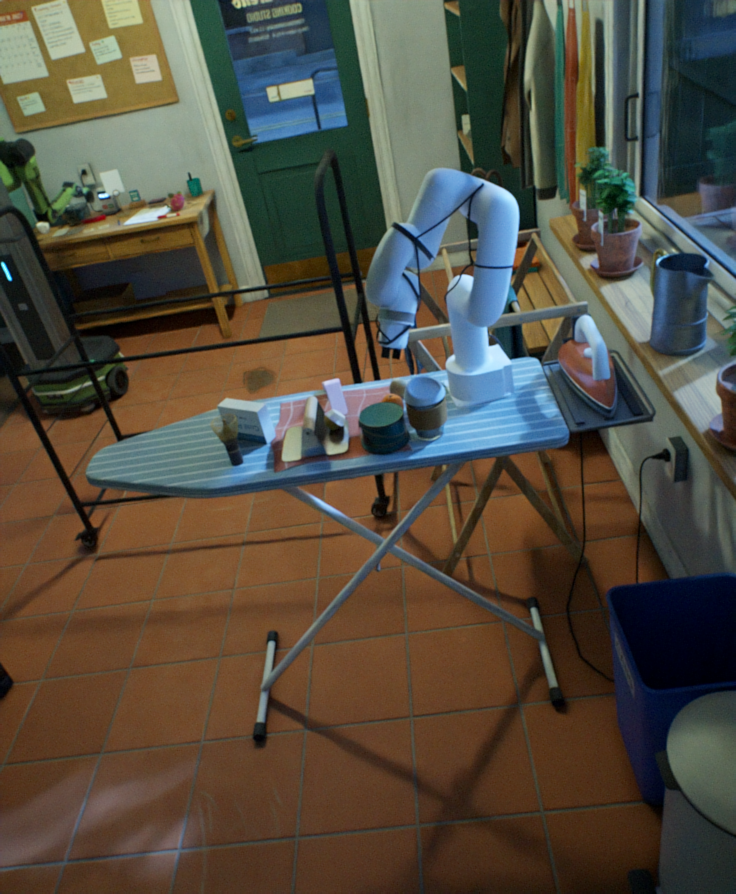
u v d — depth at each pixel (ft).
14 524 10.485
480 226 4.645
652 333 5.258
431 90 13.948
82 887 5.936
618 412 5.185
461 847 5.682
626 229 6.482
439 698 6.838
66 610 8.761
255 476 5.224
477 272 4.758
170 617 8.355
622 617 5.752
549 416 5.211
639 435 8.128
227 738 6.883
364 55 13.611
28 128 14.186
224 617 8.206
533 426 5.142
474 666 7.070
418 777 6.223
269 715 7.009
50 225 14.448
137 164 14.636
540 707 6.577
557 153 9.173
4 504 10.977
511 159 10.674
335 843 5.878
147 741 7.004
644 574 7.664
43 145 14.421
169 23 13.295
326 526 9.229
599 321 9.173
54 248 13.709
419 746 6.463
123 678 7.715
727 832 3.988
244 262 15.714
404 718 6.733
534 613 7.364
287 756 6.608
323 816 6.082
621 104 7.153
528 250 7.894
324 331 7.807
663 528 7.667
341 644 7.586
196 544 9.381
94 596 8.885
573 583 7.654
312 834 5.973
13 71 13.657
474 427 5.260
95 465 5.738
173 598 8.612
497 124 11.595
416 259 4.854
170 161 14.611
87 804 6.554
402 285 4.936
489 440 5.093
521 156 9.755
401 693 6.957
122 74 13.709
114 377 13.068
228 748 6.784
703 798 4.078
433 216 4.773
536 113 9.137
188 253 15.647
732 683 4.771
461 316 5.265
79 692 7.660
